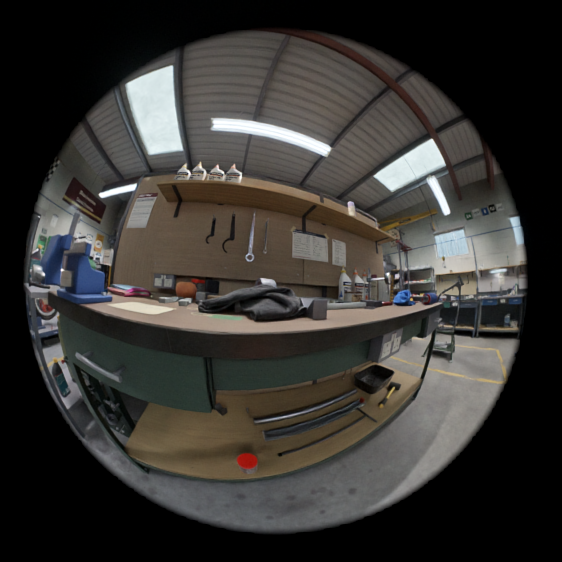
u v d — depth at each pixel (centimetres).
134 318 14.7
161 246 70.5
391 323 29.3
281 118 147.2
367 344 34.2
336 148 201.6
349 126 133.9
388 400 55.5
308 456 29.7
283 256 93.6
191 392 16.9
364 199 355.8
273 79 63.3
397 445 23.6
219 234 82.2
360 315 36.3
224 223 83.4
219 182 64.7
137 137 97.6
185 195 70.8
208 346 17.1
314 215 97.7
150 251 70.9
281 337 20.3
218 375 22.6
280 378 26.1
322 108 113.3
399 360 137.8
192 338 16.6
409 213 313.6
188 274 75.5
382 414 45.2
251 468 20.3
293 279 94.7
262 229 90.5
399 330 33.9
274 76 57.2
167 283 70.3
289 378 26.7
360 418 47.6
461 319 142.2
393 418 49.2
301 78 57.9
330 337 22.8
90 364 7.0
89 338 10.1
